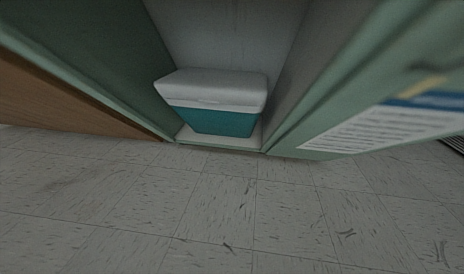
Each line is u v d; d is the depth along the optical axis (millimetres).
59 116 353
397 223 401
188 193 441
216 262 317
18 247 321
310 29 224
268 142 374
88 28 207
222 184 472
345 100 151
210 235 357
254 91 262
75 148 567
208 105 315
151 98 367
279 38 325
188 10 292
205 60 413
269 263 320
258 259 325
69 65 194
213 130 488
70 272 294
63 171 482
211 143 508
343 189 478
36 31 160
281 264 320
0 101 299
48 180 453
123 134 465
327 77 137
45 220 366
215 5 278
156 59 357
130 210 394
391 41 93
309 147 335
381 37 97
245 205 420
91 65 220
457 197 475
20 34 142
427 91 124
